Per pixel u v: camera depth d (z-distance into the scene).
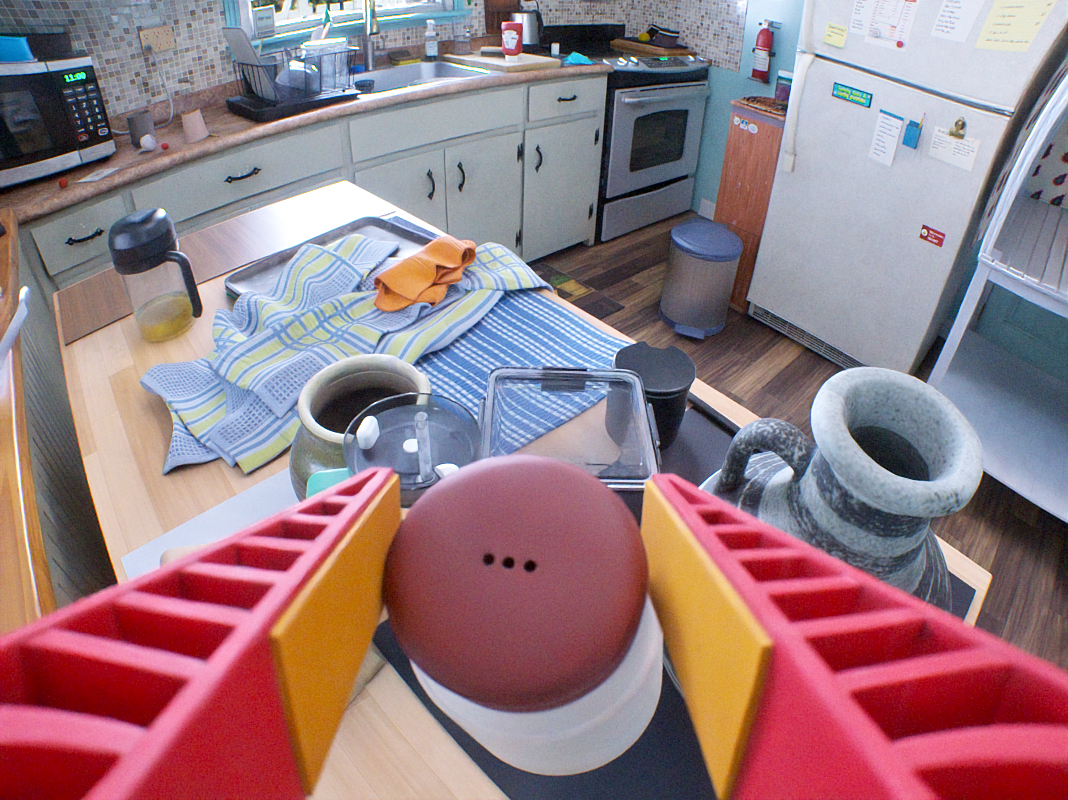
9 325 0.681
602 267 2.771
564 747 0.099
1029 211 1.596
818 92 1.738
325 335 0.696
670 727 0.383
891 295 1.870
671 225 3.184
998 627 1.308
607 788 0.349
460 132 2.067
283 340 0.671
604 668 0.074
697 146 3.045
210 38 1.753
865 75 1.576
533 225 2.579
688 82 2.738
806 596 0.054
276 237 0.968
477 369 0.696
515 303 0.808
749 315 2.499
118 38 1.540
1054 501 1.371
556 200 2.593
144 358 0.706
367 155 1.867
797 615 0.054
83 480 0.939
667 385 0.546
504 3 2.489
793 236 2.092
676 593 0.075
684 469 0.580
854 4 1.479
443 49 2.438
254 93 1.769
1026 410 1.698
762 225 2.232
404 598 0.080
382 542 0.085
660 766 0.360
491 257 0.862
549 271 2.705
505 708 0.076
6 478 0.493
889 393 0.275
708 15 2.658
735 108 2.071
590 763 0.135
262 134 1.562
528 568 0.166
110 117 1.649
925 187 1.597
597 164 2.667
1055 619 1.316
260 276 0.833
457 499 0.087
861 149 1.719
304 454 0.443
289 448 0.593
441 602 0.078
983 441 1.574
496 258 0.860
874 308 1.947
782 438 0.297
